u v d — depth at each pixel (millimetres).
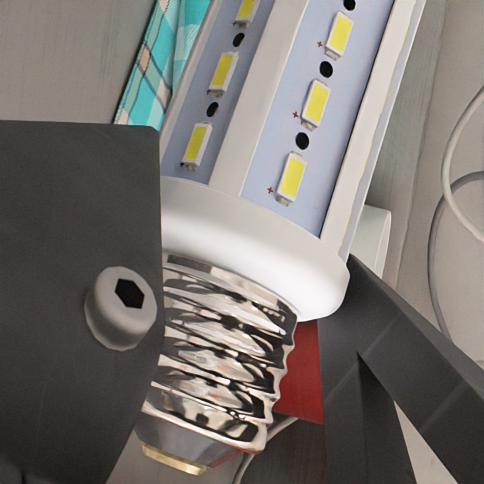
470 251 642
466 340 659
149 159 90
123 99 302
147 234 64
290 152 111
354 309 126
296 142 139
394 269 617
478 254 643
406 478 116
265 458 657
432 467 687
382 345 118
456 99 615
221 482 596
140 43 310
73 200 57
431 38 576
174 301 106
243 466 625
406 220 608
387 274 618
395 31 122
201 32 116
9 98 221
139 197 72
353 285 128
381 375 115
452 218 637
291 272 108
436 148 624
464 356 116
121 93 302
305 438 652
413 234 641
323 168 114
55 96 250
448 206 635
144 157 89
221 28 117
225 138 106
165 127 112
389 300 120
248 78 108
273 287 110
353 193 117
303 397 535
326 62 116
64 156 65
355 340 123
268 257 105
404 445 120
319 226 113
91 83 275
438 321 635
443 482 689
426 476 689
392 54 122
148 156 91
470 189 631
